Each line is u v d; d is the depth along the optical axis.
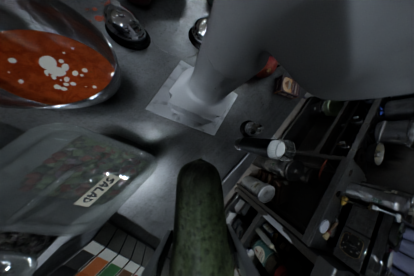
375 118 1.058
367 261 0.604
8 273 0.150
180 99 0.186
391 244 0.596
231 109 0.327
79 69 0.174
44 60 0.159
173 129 0.264
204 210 0.082
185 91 0.188
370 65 0.058
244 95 0.343
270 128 0.398
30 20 0.146
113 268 0.188
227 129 0.325
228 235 0.088
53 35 0.161
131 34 0.198
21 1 0.130
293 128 1.681
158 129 0.251
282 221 0.827
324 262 0.585
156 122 0.249
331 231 0.753
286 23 0.055
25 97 0.154
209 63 0.104
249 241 0.952
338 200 0.784
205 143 0.300
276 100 0.402
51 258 0.174
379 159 1.011
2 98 0.138
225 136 0.324
